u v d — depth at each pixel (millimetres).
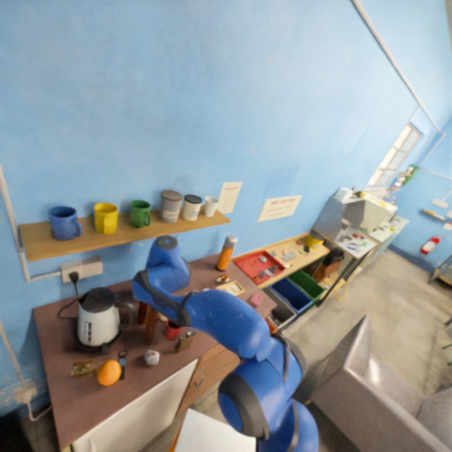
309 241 2449
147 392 870
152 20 663
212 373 1392
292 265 2049
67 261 929
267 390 414
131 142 822
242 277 1505
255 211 1658
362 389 1297
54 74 599
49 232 748
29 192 710
